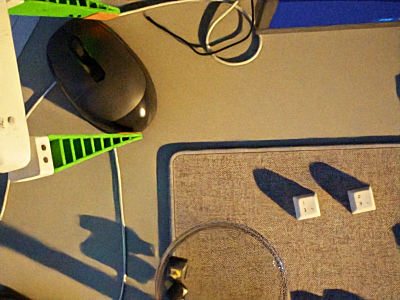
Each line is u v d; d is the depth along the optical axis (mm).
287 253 873
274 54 882
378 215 874
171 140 880
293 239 874
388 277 872
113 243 877
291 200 875
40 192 879
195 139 880
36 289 877
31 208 879
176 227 875
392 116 879
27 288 877
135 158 880
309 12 683
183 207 875
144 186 879
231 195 875
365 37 882
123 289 875
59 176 879
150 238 877
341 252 873
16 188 879
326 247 873
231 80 881
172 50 882
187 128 880
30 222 878
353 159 876
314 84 881
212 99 881
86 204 879
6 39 750
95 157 880
